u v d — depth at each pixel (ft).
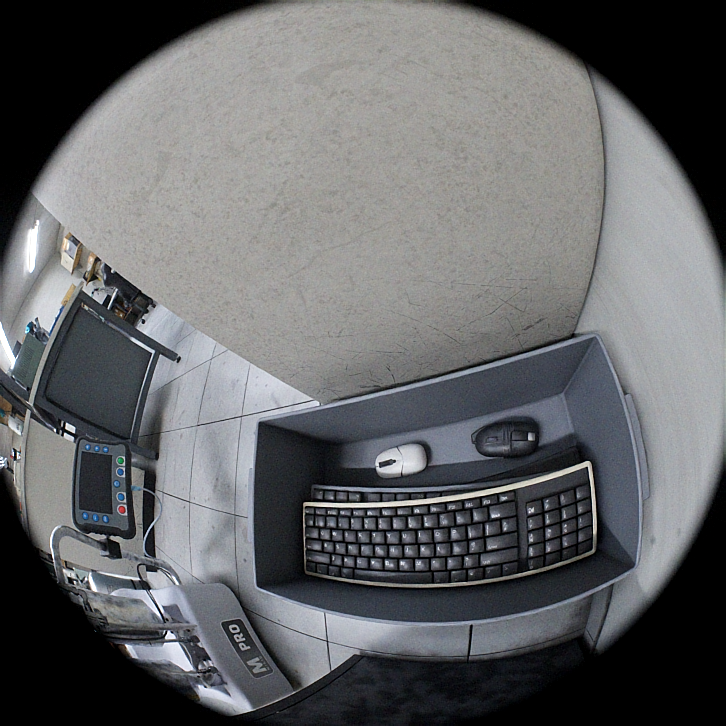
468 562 0.760
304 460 1.485
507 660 0.462
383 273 0.755
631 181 0.231
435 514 0.930
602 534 0.555
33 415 1.089
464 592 0.703
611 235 0.461
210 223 0.535
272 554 0.995
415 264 0.724
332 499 1.242
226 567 1.635
